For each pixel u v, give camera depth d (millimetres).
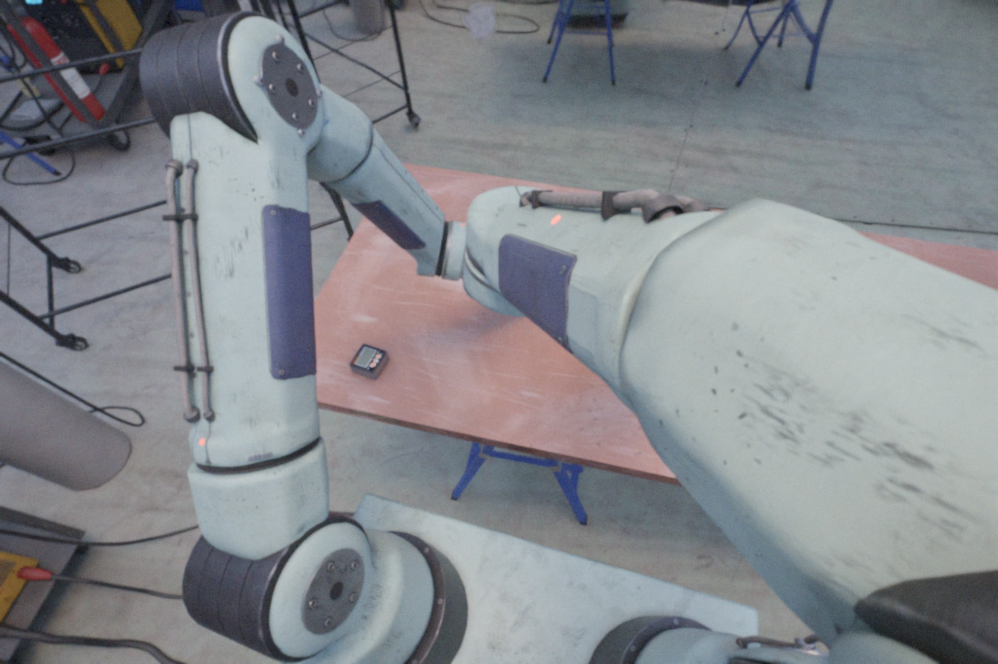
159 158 2691
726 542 1596
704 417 112
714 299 115
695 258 123
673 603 578
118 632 1452
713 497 118
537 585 589
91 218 2426
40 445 1444
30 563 1390
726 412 108
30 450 1431
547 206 272
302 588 378
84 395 1885
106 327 2062
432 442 1785
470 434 893
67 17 2515
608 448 879
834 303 100
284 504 375
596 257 176
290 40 370
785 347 99
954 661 66
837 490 87
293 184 377
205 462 364
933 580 74
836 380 90
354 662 443
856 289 101
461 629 552
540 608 575
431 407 922
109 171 2627
